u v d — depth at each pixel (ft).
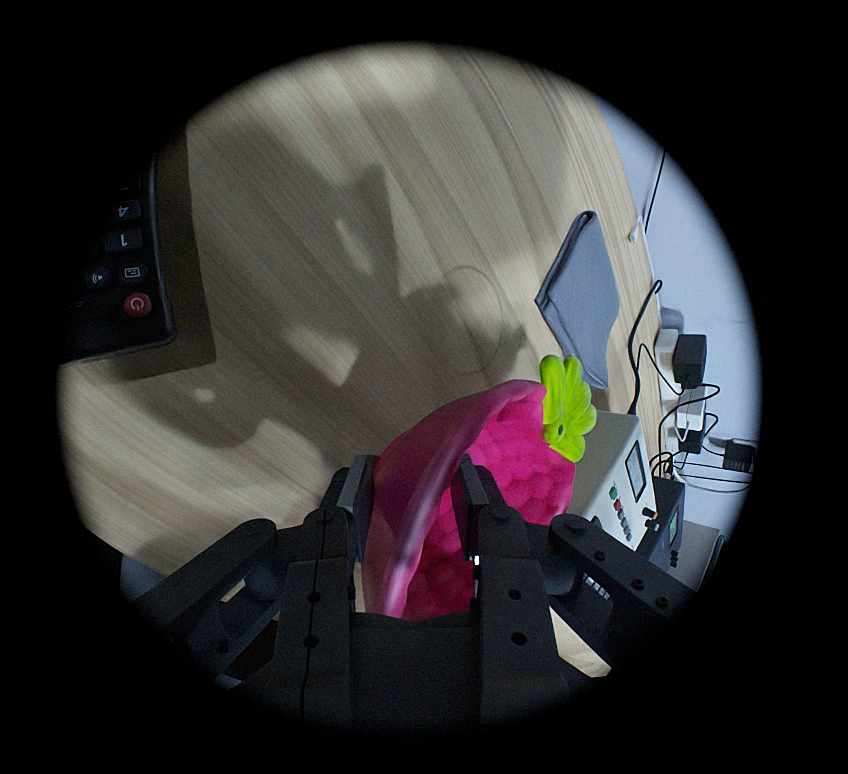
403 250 0.499
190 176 0.307
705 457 2.164
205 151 0.311
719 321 1.387
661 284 1.416
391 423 0.520
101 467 0.286
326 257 0.422
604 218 0.995
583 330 0.860
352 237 0.442
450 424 0.388
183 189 0.306
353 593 0.185
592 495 0.825
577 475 0.889
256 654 2.813
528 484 0.594
